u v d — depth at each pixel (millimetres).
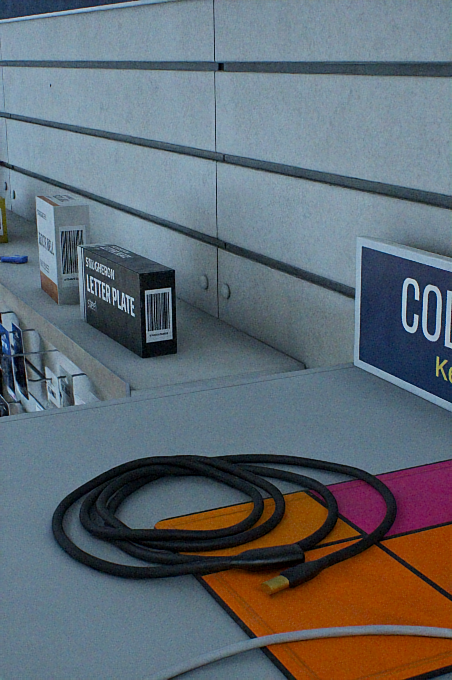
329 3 926
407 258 814
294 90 1002
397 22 837
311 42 962
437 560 553
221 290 1205
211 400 822
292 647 474
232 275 1184
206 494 647
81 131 1660
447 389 787
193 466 666
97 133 1589
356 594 520
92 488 649
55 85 1722
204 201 1229
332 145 951
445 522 598
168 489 655
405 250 816
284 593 521
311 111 978
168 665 467
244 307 1166
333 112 943
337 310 981
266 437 742
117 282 1110
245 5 1072
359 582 531
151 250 1411
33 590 534
